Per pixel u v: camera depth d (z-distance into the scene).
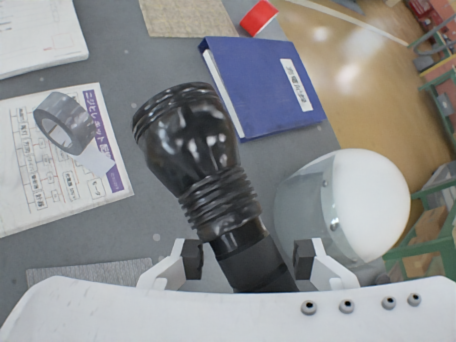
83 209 0.380
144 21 0.555
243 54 0.627
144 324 0.092
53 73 0.414
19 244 0.313
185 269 0.145
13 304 0.280
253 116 0.589
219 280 0.457
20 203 0.331
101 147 0.424
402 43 4.795
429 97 4.507
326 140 0.747
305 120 0.686
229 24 0.694
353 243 0.422
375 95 2.844
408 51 4.857
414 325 0.082
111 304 0.100
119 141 0.445
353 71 2.730
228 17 0.703
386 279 0.680
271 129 0.609
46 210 0.350
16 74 0.372
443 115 4.020
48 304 0.095
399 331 0.081
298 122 0.668
